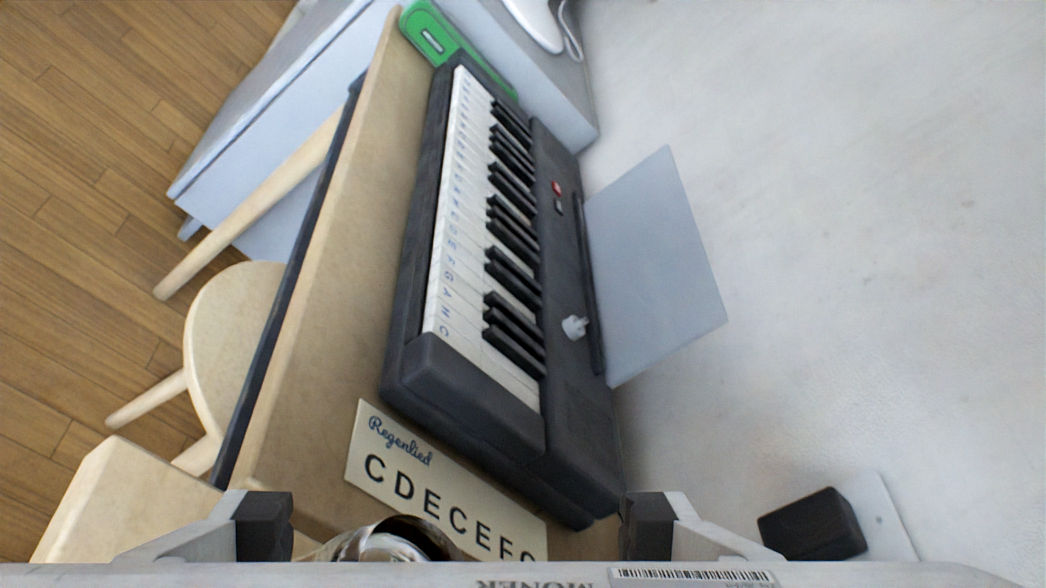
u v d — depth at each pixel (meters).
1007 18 0.822
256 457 0.455
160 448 1.165
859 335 0.712
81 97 1.428
